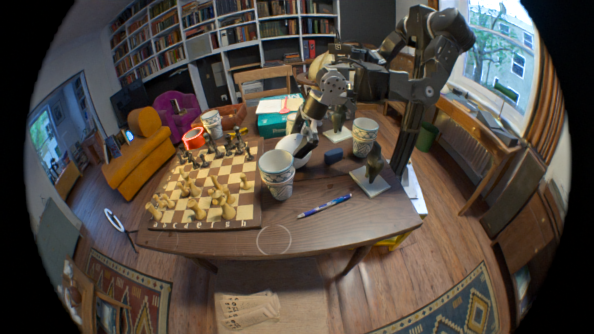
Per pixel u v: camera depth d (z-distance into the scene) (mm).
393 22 1890
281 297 450
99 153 1892
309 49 2077
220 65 2228
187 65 2111
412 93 269
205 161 506
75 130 1664
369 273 830
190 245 319
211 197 413
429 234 931
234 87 2520
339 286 798
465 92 1110
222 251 313
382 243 844
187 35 1649
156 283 726
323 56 925
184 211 378
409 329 481
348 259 922
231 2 1476
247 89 2329
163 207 384
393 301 658
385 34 2055
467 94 1053
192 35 1670
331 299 743
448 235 875
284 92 1200
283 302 436
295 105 697
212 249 316
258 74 1104
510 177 645
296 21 1936
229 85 2287
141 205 1290
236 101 2635
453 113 958
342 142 581
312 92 353
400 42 457
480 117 698
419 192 692
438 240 874
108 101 1675
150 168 1521
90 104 1242
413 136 550
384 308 640
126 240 947
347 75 489
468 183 1189
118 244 888
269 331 354
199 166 514
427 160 1522
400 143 605
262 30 1833
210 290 778
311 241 328
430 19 234
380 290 732
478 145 1033
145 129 1457
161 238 324
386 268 831
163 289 707
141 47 1594
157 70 1854
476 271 558
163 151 1680
